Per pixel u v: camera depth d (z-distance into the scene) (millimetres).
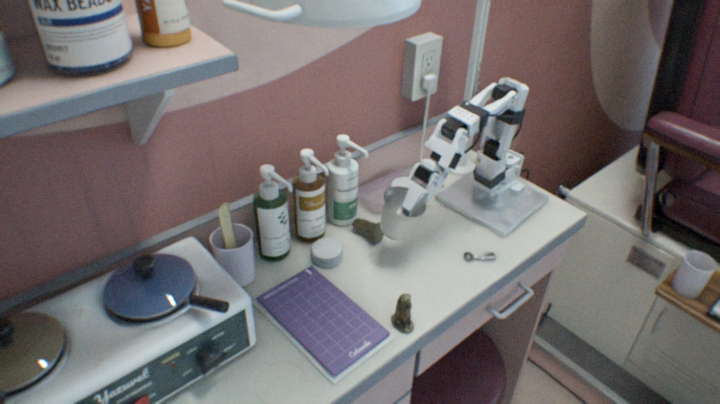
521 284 1089
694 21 1261
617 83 1888
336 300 902
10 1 606
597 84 1779
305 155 934
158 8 589
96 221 806
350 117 1066
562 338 1842
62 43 525
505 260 1020
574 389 1782
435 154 939
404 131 1191
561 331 1866
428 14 1079
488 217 1098
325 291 917
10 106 498
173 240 895
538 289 1317
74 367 665
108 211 812
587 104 1800
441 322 898
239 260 895
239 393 775
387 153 1170
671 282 1345
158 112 659
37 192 727
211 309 711
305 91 958
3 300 763
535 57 1434
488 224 1082
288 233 973
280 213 927
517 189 1154
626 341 1702
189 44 629
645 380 1702
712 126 1326
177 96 800
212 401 763
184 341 718
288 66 908
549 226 1107
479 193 1136
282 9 555
